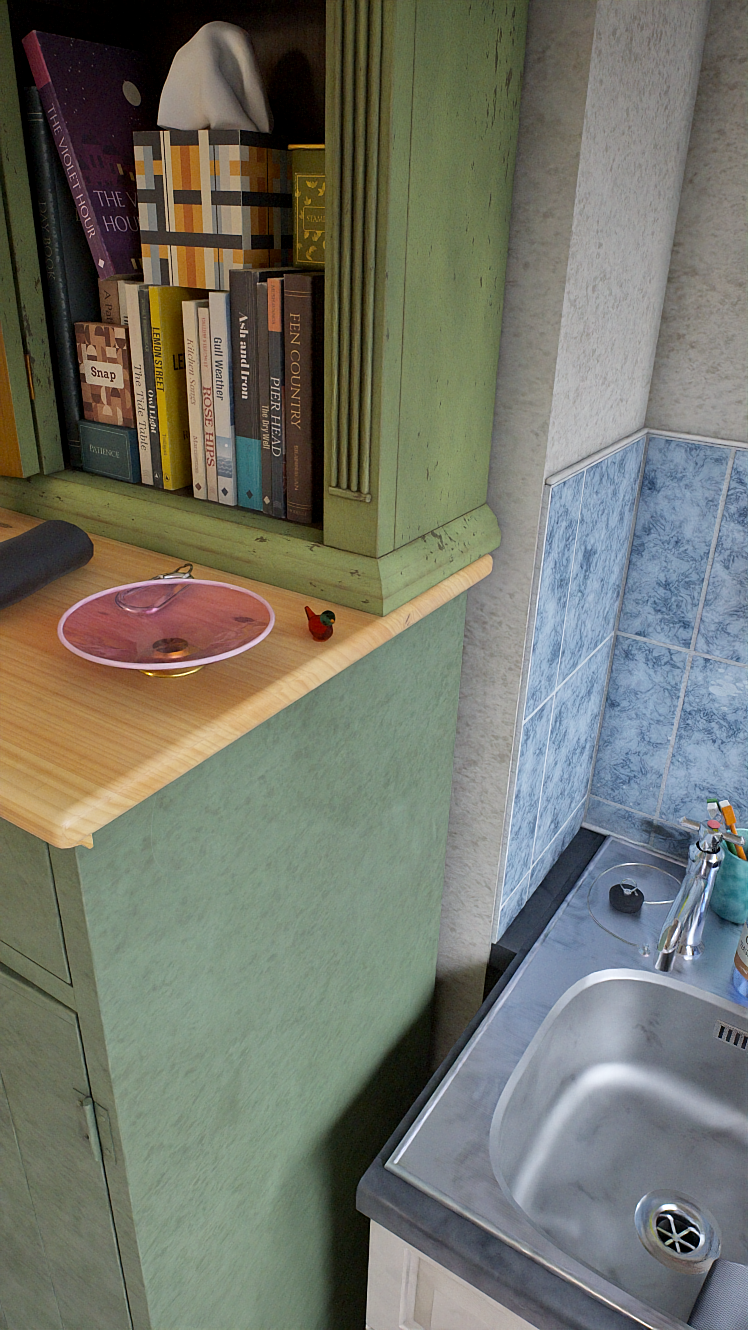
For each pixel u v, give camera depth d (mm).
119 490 834
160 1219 682
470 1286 785
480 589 884
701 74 869
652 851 1208
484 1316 795
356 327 623
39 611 677
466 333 716
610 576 1048
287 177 751
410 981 1010
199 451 799
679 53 810
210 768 582
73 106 763
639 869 1178
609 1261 873
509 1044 922
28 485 878
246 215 722
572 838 1238
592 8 648
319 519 773
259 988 717
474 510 816
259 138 711
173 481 839
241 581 744
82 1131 637
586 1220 909
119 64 806
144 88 828
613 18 675
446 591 758
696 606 1062
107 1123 609
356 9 546
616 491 978
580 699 1081
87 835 469
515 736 930
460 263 678
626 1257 878
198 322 752
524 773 970
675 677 1109
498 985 998
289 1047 792
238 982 686
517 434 803
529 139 706
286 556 726
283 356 717
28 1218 763
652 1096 1038
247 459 780
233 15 784
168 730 530
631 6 696
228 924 652
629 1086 1048
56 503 858
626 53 712
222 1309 821
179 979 617
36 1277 813
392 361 635
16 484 885
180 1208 704
